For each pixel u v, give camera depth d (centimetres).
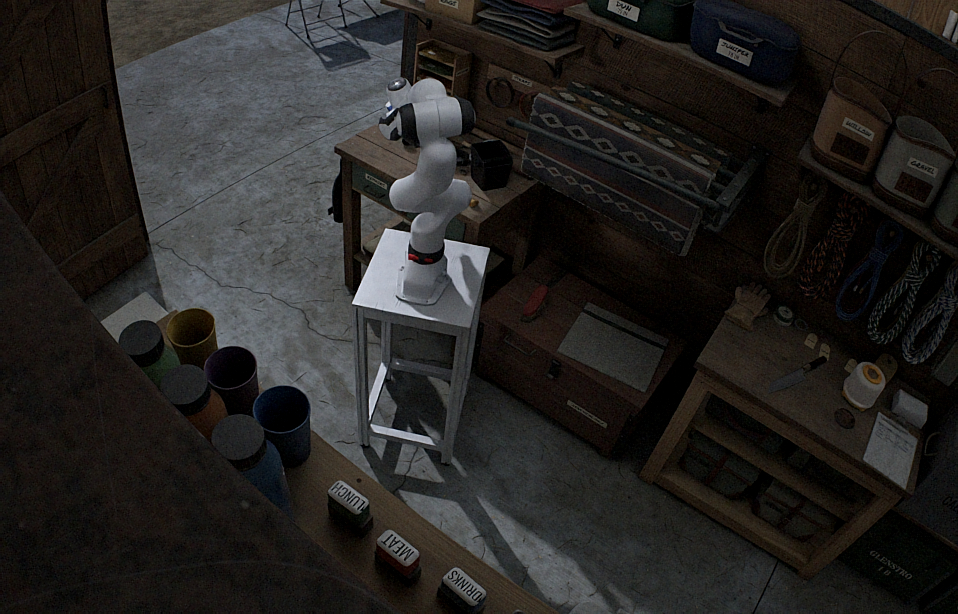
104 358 10.2
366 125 461.4
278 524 8.6
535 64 260.8
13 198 239.7
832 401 212.4
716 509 255.9
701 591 238.1
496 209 257.9
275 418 90.6
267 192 392.4
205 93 483.0
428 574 81.4
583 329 275.3
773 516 246.8
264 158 419.5
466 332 212.9
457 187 199.7
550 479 272.2
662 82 230.2
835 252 205.0
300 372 297.3
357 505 79.7
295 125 453.7
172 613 7.3
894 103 175.4
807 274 215.9
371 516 83.1
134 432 9.3
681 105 230.7
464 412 292.6
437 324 212.6
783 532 248.4
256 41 565.8
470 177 272.1
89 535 7.8
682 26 194.9
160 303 316.3
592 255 298.8
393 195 198.0
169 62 526.2
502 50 266.7
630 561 246.8
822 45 182.3
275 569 8.1
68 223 277.2
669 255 271.7
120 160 289.5
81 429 9.1
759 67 178.4
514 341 277.1
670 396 311.8
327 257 355.3
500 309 280.0
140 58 532.8
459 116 171.8
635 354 268.6
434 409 291.9
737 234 245.2
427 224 207.3
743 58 179.1
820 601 234.3
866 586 238.9
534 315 277.6
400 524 86.3
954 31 406.2
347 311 328.3
